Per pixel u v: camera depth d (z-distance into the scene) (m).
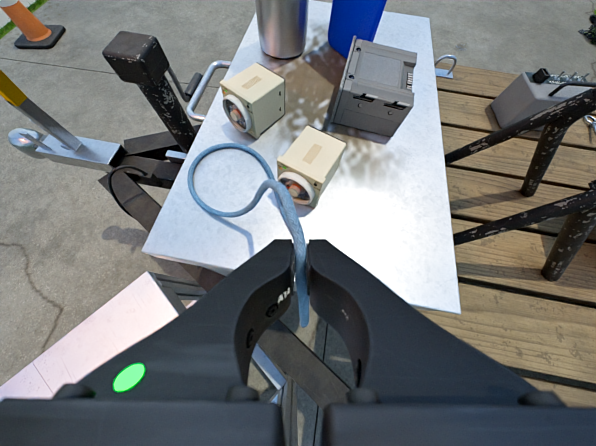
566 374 0.386
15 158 1.092
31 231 0.939
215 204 0.216
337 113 0.247
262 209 0.216
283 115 0.267
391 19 0.362
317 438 0.675
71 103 1.248
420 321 0.051
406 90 0.224
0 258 0.892
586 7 1.704
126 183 0.532
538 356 0.395
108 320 0.378
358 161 0.244
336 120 0.256
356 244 0.206
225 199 0.218
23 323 0.797
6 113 1.214
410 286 0.192
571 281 0.451
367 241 0.207
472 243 0.475
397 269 0.198
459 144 0.587
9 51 1.436
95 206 0.988
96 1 1.692
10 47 1.453
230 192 0.222
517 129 0.350
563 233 0.326
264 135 0.253
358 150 0.250
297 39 0.288
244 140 0.249
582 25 1.603
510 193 0.530
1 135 1.151
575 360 0.395
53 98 1.264
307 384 0.398
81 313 0.812
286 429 0.389
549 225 0.500
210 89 1.303
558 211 0.276
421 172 0.242
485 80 0.696
